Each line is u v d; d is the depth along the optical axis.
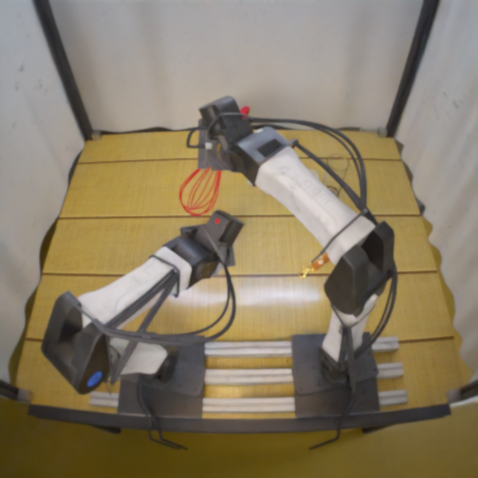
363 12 0.998
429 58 1.040
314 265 1.037
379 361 0.885
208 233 0.685
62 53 1.057
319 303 0.981
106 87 1.218
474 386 0.753
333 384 0.806
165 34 1.067
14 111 0.883
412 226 1.114
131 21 1.041
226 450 1.483
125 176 1.250
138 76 1.206
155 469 1.433
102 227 1.132
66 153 1.243
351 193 0.519
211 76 1.199
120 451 1.473
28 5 0.878
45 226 1.114
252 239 1.098
